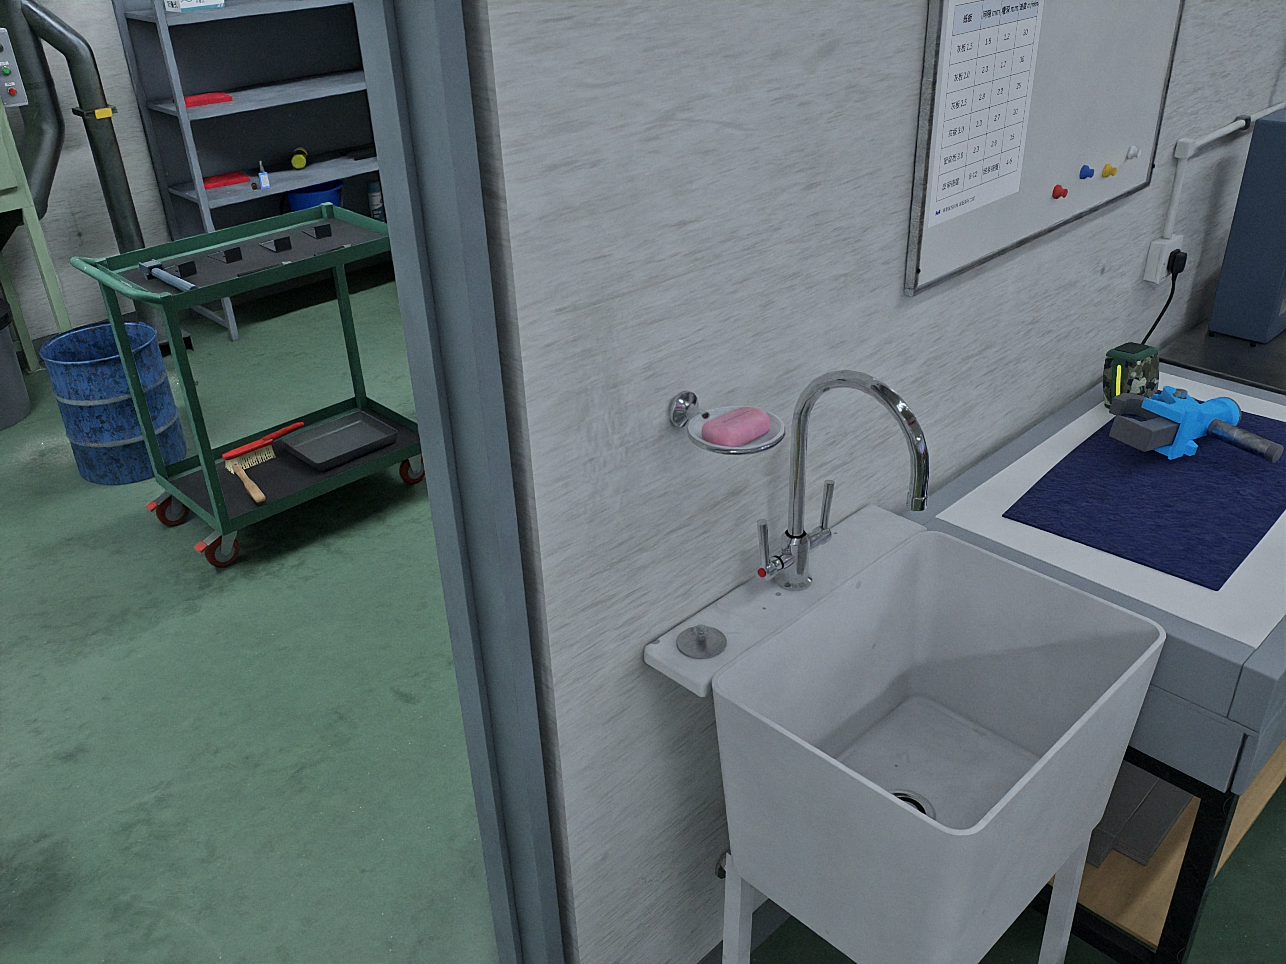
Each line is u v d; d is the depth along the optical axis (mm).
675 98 1214
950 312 1800
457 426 1220
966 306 1831
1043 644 1648
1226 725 1541
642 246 1255
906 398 1793
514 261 1133
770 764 1396
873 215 1555
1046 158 1821
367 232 3402
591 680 1459
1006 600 1671
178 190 4732
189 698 2761
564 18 1076
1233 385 2236
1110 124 1943
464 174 1055
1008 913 1454
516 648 1334
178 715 2707
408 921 2160
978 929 1373
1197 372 2295
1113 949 1867
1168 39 1992
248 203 5078
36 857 2332
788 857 1460
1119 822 2031
